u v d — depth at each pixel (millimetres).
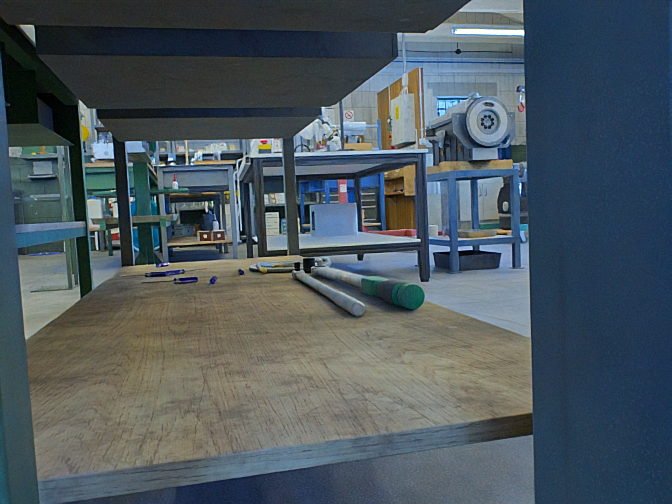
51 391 586
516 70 10097
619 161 239
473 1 8206
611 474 256
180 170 5131
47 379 631
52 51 967
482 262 3888
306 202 8932
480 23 9993
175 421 483
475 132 3646
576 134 264
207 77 1177
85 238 2077
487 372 580
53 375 647
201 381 596
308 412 489
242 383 582
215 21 839
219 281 1487
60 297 3465
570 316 277
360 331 802
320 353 689
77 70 1075
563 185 276
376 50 1090
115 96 1316
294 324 874
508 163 3865
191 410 508
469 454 1032
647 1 220
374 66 1151
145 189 3954
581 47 257
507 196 6290
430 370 597
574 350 276
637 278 233
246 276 1576
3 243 199
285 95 1396
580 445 276
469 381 554
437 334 761
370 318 893
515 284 3113
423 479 946
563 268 280
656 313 225
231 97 1389
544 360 300
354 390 543
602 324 255
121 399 549
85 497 393
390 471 981
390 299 979
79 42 975
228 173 5213
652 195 223
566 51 267
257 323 896
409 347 698
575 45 261
